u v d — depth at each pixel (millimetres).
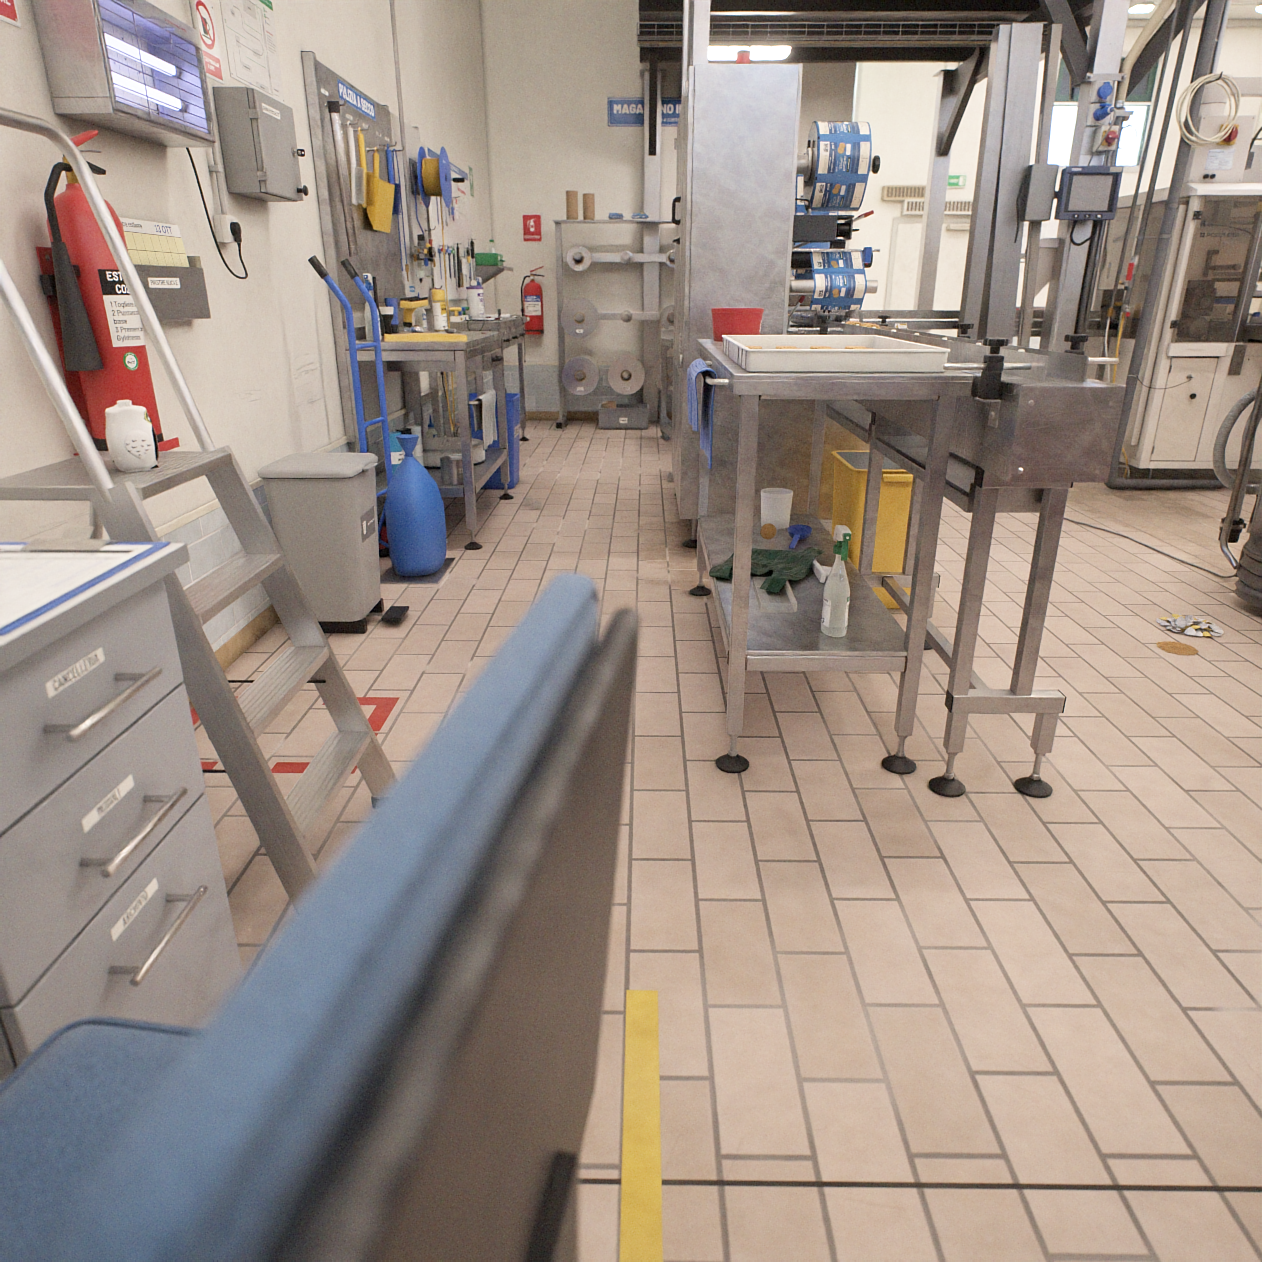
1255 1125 1184
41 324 1810
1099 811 1900
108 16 1961
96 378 1842
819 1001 1390
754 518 3108
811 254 3441
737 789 1981
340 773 1665
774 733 2232
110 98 1835
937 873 1696
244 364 2730
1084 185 4496
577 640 470
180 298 2258
